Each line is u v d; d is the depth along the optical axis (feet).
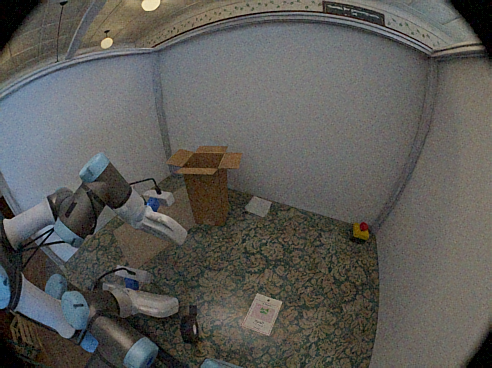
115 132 1.886
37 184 0.875
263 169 2.340
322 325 1.082
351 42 0.896
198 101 2.126
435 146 0.777
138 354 0.332
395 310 0.788
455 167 0.503
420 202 0.997
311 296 1.353
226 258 1.768
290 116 1.733
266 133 2.000
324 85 1.344
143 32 6.298
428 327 0.306
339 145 1.649
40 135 0.773
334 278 1.482
